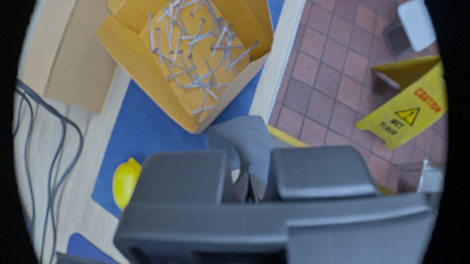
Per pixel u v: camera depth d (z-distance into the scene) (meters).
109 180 0.335
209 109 0.333
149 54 0.347
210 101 0.335
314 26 1.271
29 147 0.358
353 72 1.220
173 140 0.334
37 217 0.341
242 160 0.185
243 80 0.227
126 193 0.282
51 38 0.230
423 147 1.132
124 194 0.282
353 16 1.259
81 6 0.247
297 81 1.241
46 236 0.335
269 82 0.334
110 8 0.289
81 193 0.338
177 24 0.347
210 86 0.337
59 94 0.252
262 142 0.215
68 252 0.324
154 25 0.358
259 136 0.232
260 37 0.283
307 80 1.237
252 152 0.175
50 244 0.333
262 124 0.290
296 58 1.258
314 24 1.272
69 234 0.332
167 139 0.335
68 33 0.240
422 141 1.137
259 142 0.210
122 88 0.353
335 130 1.191
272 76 0.334
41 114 0.363
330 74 1.230
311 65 1.245
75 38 0.254
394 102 0.896
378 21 1.243
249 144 0.198
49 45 0.229
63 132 0.345
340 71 1.229
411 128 0.935
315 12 1.280
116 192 0.282
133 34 0.338
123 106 0.348
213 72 0.339
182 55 0.339
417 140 1.141
